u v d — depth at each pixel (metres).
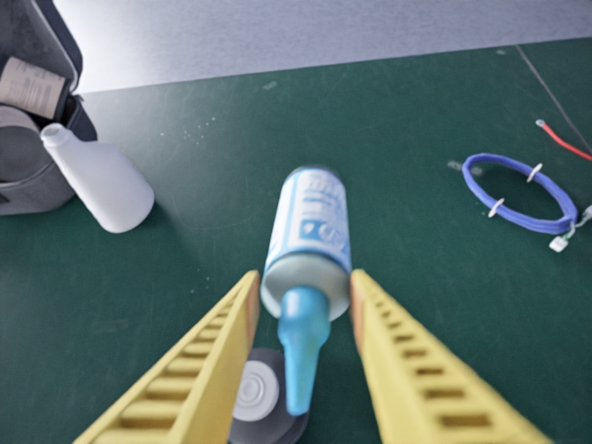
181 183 0.661
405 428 0.084
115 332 0.515
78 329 0.522
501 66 0.768
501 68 0.764
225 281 0.544
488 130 0.669
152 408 0.078
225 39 2.432
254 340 0.492
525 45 0.802
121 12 2.785
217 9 2.674
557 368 0.440
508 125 0.671
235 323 0.120
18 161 0.556
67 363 0.496
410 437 0.080
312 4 2.592
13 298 0.559
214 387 0.091
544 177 0.575
